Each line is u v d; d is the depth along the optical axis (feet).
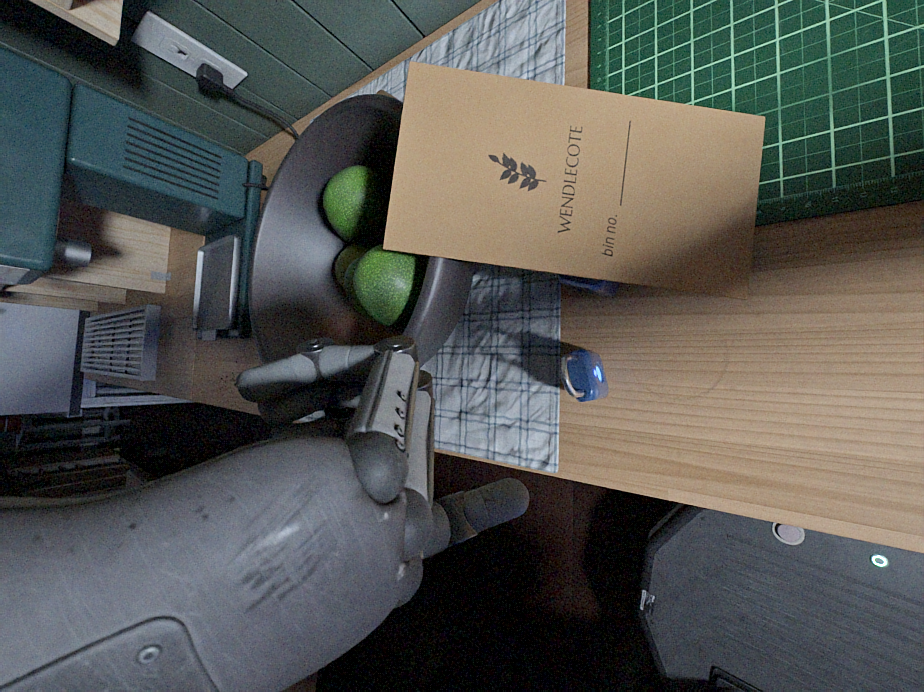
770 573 2.367
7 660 0.167
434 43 1.508
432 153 0.809
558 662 3.914
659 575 2.725
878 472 0.715
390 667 5.270
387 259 0.895
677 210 0.825
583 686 3.753
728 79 0.899
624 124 0.828
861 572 2.142
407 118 0.810
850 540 2.177
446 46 1.467
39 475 10.616
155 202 1.956
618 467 0.987
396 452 0.275
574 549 3.905
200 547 0.204
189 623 0.199
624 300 1.009
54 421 14.715
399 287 0.897
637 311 0.988
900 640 2.036
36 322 4.726
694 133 0.834
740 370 0.851
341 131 1.159
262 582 0.215
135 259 3.054
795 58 0.828
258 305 1.316
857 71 0.767
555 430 1.092
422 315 0.833
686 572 2.631
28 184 1.467
